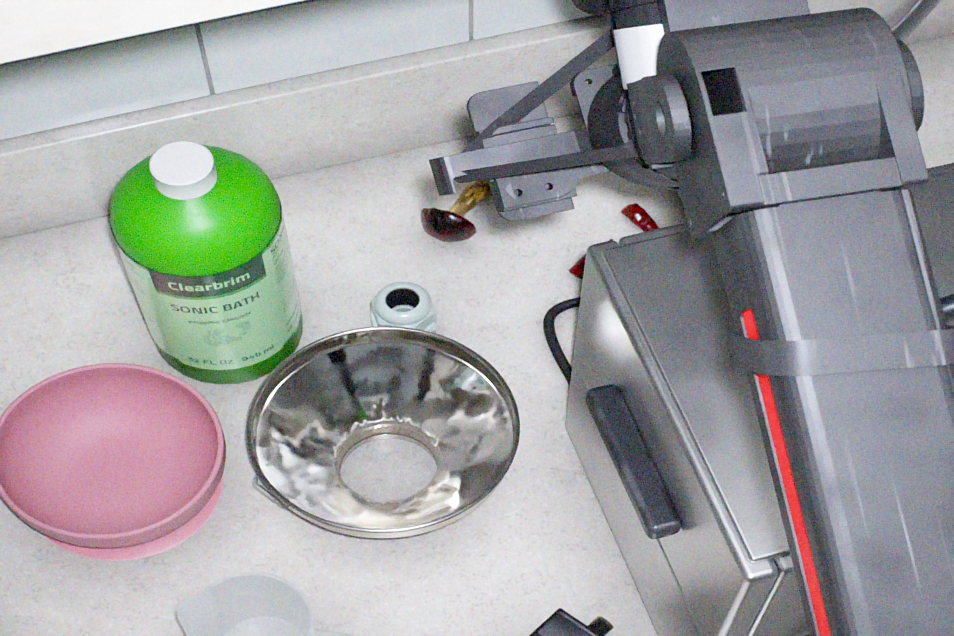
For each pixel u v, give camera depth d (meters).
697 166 0.569
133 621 1.028
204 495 1.013
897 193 0.549
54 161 1.098
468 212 1.174
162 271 0.970
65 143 1.084
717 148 0.541
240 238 0.961
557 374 1.113
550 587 1.041
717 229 0.590
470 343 1.124
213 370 1.085
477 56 1.119
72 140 1.083
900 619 0.530
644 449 0.881
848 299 0.543
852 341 0.537
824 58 0.549
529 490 1.072
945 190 0.883
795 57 0.549
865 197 0.548
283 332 1.077
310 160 1.177
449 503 1.016
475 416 1.043
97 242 1.161
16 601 1.033
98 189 1.139
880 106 0.548
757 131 0.543
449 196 1.180
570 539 1.056
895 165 0.545
